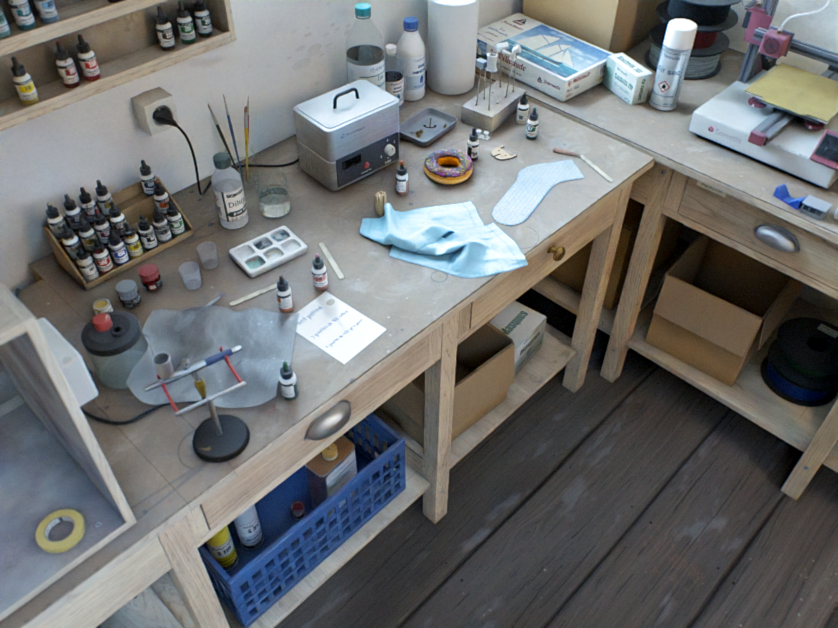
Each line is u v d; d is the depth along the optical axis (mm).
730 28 2054
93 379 1222
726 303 1895
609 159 1685
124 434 1146
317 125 1494
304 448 1277
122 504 1001
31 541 1007
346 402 1297
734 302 2242
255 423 1162
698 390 2250
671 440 2121
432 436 1686
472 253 1417
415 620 1754
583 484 2017
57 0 1219
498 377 1863
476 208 1554
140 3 1250
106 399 1193
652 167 1773
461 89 1878
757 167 1667
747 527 1931
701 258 2211
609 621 1757
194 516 1146
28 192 1352
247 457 1118
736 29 2044
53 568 980
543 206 1560
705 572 1844
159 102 1401
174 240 1459
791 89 1685
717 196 1688
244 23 1503
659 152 1707
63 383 828
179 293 1367
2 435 1128
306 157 1589
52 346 900
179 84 1466
